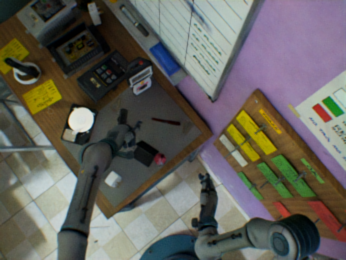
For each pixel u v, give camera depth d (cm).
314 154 81.8
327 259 134.9
